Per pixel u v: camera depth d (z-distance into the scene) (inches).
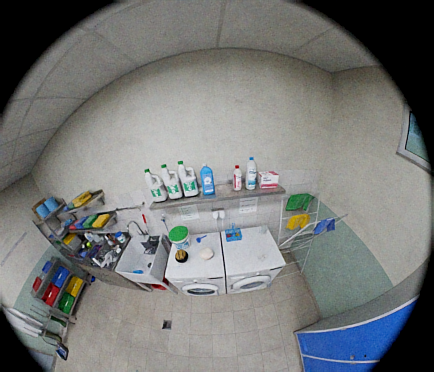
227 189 37.77
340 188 28.38
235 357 29.19
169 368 25.51
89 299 51.38
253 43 11.28
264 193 33.09
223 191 36.99
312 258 46.48
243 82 21.30
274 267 36.08
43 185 33.57
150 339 37.54
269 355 26.27
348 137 19.07
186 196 37.31
